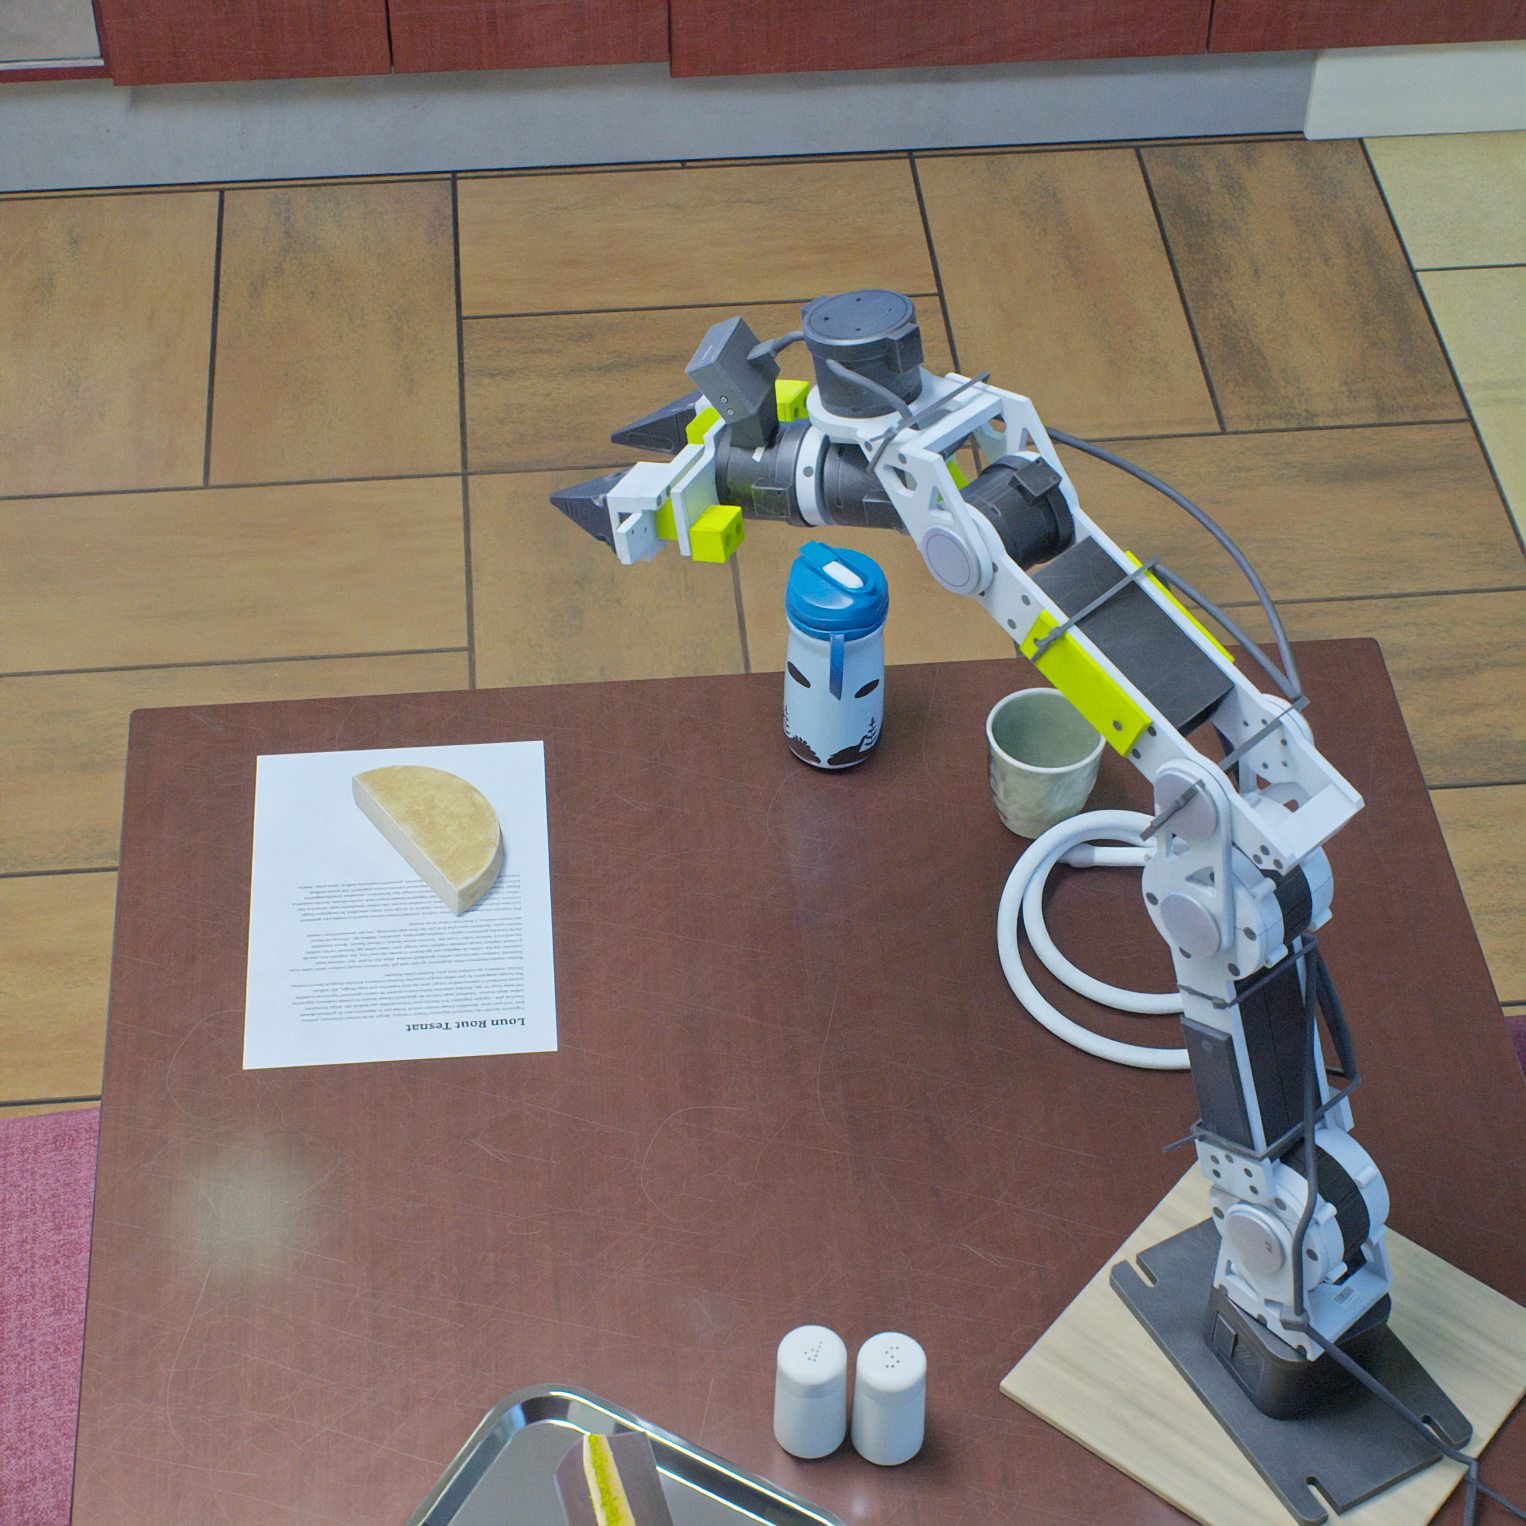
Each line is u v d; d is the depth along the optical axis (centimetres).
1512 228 401.9
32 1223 230.8
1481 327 387.1
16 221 400.6
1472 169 411.3
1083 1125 203.5
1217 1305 185.7
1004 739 220.9
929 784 225.5
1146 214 403.5
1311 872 166.0
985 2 391.7
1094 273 394.4
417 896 217.3
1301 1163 176.9
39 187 404.3
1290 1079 175.1
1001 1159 201.5
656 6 385.6
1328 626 348.1
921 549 167.4
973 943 214.6
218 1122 203.2
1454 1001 211.3
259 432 370.8
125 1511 182.8
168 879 218.3
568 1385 187.1
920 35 394.3
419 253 396.4
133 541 356.8
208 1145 201.8
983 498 164.8
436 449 368.8
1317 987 175.0
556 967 212.8
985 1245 196.7
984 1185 200.0
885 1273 195.1
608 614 348.6
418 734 228.7
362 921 215.6
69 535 357.4
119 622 347.1
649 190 406.5
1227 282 393.3
